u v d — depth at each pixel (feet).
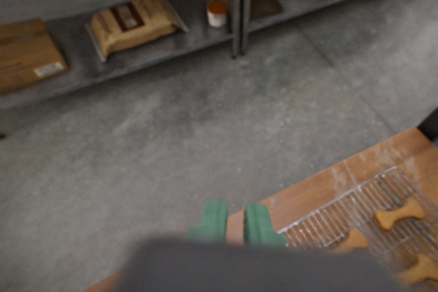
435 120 2.312
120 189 5.210
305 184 2.140
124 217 4.957
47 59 5.260
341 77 6.637
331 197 2.092
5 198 5.116
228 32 6.248
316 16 7.722
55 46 5.369
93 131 5.824
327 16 7.726
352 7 7.924
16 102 5.222
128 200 5.109
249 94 6.360
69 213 4.983
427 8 7.868
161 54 5.888
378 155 2.270
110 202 5.087
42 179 5.293
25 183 5.253
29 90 5.366
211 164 5.481
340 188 2.128
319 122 6.001
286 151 5.644
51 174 5.344
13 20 6.263
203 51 7.017
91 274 4.509
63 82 5.477
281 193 2.102
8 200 5.097
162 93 6.343
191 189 5.223
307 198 2.085
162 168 5.428
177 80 6.539
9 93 5.320
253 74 6.660
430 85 6.535
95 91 6.345
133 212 5.002
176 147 5.660
